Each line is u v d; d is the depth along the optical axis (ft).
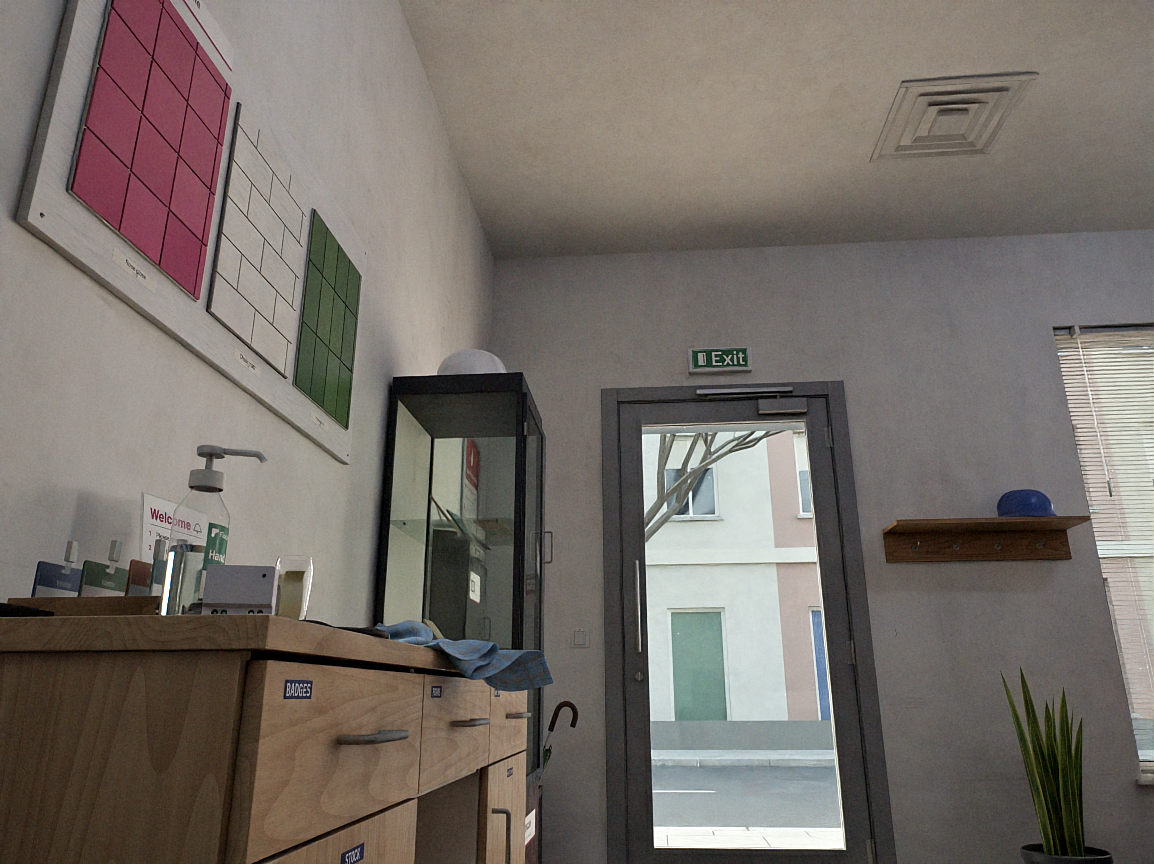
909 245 13.912
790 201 12.827
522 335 13.988
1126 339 13.489
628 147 11.543
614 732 11.861
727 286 13.956
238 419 5.222
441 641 4.446
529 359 13.840
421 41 9.657
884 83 10.358
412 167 9.441
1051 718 10.908
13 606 2.533
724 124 11.088
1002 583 12.105
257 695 2.207
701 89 10.445
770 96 10.573
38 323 3.518
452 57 9.901
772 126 11.132
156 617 2.226
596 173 12.115
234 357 5.072
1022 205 12.963
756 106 10.752
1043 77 10.271
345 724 2.778
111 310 4.005
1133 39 9.681
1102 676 11.607
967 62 10.020
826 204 12.910
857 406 13.118
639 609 12.253
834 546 12.470
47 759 2.165
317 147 6.651
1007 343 13.236
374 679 3.081
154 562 3.011
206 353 4.751
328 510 6.647
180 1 4.592
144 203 4.153
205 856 2.059
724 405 13.307
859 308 13.634
